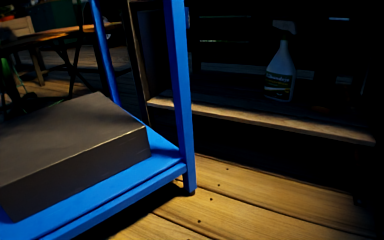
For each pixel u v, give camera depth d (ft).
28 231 1.271
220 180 2.305
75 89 5.384
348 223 1.715
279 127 2.004
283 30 2.124
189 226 1.838
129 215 1.966
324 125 1.928
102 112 2.055
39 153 1.494
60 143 1.601
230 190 2.174
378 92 2.348
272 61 2.332
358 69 2.664
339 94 2.547
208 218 1.899
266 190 2.142
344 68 2.787
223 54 3.514
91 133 1.711
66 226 1.372
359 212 1.795
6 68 3.824
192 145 1.853
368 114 2.179
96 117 1.966
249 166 2.473
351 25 2.509
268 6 2.874
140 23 3.045
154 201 2.102
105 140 1.606
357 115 2.087
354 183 2.107
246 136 3.026
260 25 3.045
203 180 2.320
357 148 2.612
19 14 14.508
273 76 2.350
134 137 1.740
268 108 2.299
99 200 1.512
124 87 5.235
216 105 2.443
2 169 1.337
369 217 1.731
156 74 3.470
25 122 1.974
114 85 2.889
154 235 1.775
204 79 3.335
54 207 1.457
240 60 3.432
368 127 1.855
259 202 2.018
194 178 2.043
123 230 1.826
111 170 1.706
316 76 2.594
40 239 1.275
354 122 1.941
